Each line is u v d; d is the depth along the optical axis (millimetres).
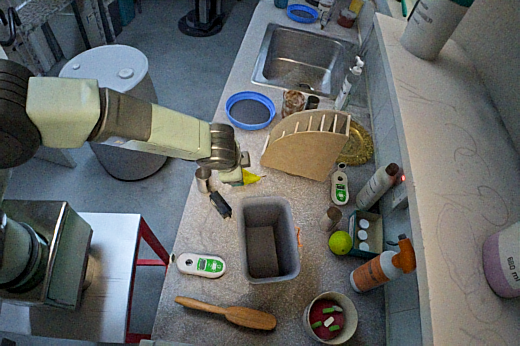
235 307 633
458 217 312
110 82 1156
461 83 475
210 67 2392
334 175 893
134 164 1566
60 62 2099
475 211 323
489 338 246
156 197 1705
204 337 618
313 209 845
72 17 1758
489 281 273
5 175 269
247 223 747
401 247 541
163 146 372
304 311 680
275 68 1404
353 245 757
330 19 1034
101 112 286
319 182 897
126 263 782
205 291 669
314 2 1505
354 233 772
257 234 765
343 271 769
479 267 284
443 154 360
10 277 444
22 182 1534
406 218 734
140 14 2644
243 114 964
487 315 258
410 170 335
